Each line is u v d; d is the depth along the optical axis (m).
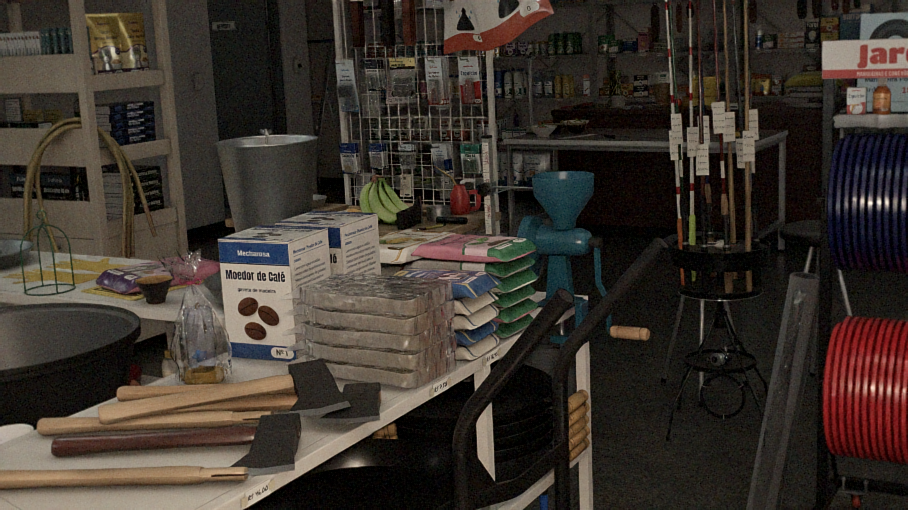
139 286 2.777
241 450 1.797
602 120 8.212
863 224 3.091
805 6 8.766
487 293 2.278
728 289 4.226
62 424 1.890
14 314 2.779
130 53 5.761
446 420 2.418
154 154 5.862
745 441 4.328
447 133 10.585
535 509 3.823
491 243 2.372
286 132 10.174
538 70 10.042
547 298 2.599
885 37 3.384
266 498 2.248
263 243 2.224
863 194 3.080
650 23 9.836
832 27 8.752
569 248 2.532
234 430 1.799
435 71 4.722
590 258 7.677
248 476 1.691
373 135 10.975
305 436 1.845
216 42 10.284
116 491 1.659
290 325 2.236
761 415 4.258
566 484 1.979
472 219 4.347
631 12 9.899
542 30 10.334
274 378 1.957
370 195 4.316
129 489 1.664
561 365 1.934
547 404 2.566
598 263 2.532
